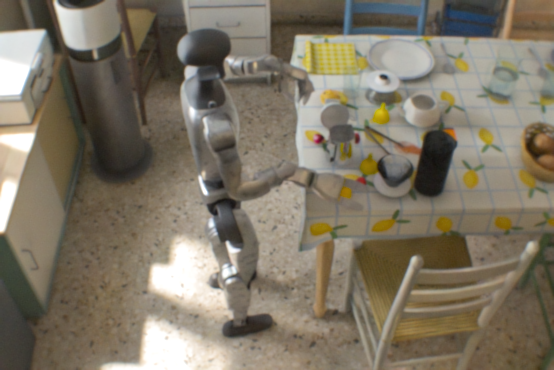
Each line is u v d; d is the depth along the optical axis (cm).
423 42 256.8
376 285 217.5
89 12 241.0
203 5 314.2
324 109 221.9
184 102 181.6
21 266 228.2
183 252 282.0
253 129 332.3
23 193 233.9
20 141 240.4
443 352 248.6
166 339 253.8
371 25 393.4
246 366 246.1
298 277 273.1
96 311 262.1
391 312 189.9
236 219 203.5
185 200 301.5
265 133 330.3
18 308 229.6
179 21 391.4
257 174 184.9
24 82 238.2
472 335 213.3
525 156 207.7
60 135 284.7
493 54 252.3
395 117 227.0
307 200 202.2
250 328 254.0
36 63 246.4
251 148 323.3
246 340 253.6
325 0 382.8
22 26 328.7
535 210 200.4
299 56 250.3
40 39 256.2
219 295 267.5
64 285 270.4
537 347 248.2
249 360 247.8
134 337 254.3
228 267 229.5
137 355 249.0
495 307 194.9
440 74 243.2
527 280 261.6
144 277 273.4
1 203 219.8
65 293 267.7
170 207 298.7
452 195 203.1
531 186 205.4
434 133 194.7
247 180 182.8
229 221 203.2
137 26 318.2
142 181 309.5
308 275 273.7
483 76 242.8
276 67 197.5
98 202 301.0
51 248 264.6
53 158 275.0
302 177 187.3
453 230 207.2
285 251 282.0
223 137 171.2
